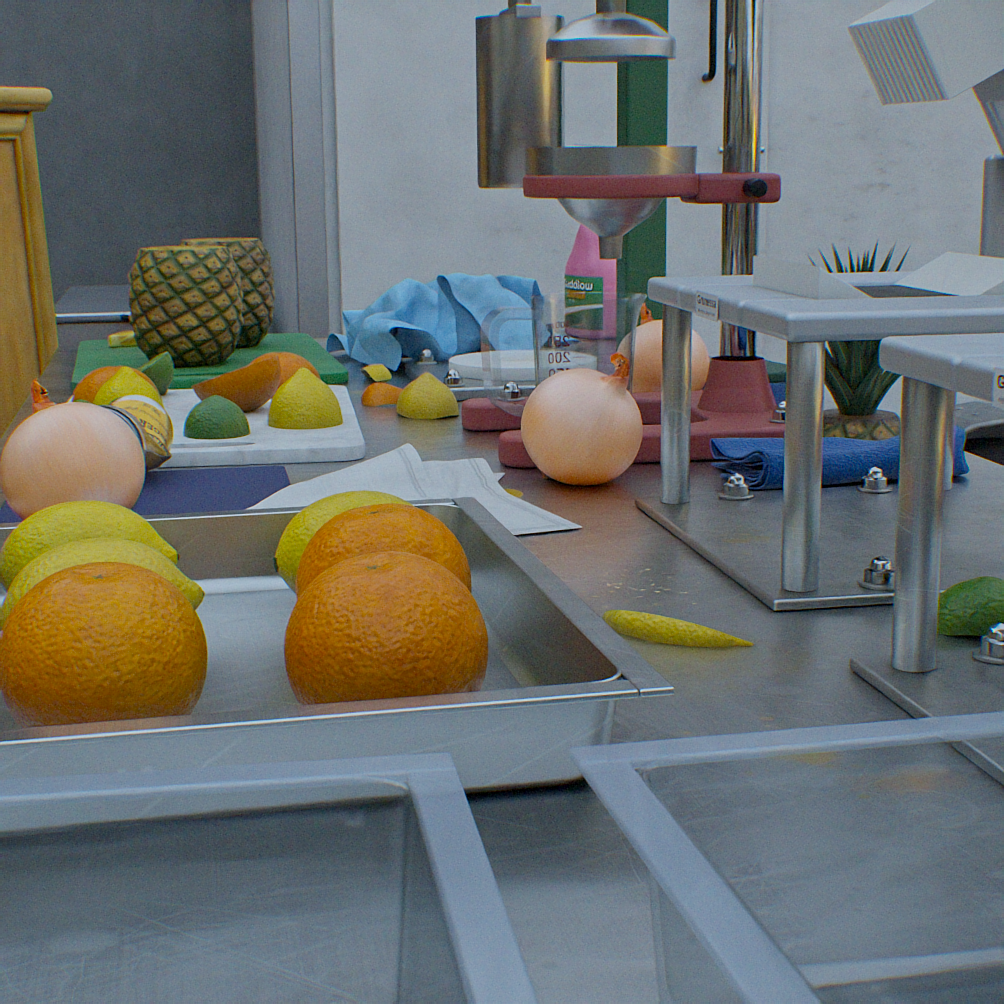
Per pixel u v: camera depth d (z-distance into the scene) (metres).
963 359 0.591
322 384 1.271
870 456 1.069
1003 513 0.962
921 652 0.668
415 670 0.564
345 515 0.676
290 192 3.072
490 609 0.756
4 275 1.972
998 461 3.085
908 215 3.142
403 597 0.570
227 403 1.226
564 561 0.885
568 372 1.076
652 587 0.830
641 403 1.318
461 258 2.974
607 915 0.473
